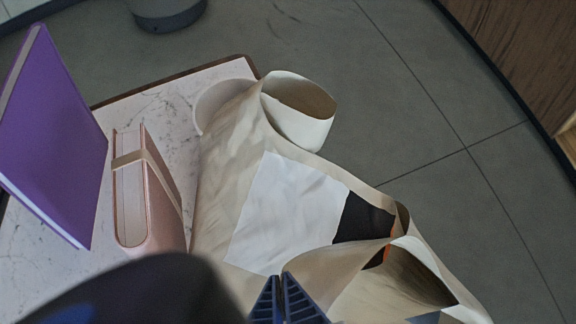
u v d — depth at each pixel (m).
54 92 0.370
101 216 0.475
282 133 0.401
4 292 0.419
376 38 1.657
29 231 0.460
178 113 0.547
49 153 0.364
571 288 1.163
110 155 0.515
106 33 1.666
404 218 0.407
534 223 1.280
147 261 0.065
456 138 1.435
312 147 0.403
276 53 1.602
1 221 0.457
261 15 1.708
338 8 1.741
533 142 1.438
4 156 0.285
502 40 1.384
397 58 1.607
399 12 1.745
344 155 1.391
